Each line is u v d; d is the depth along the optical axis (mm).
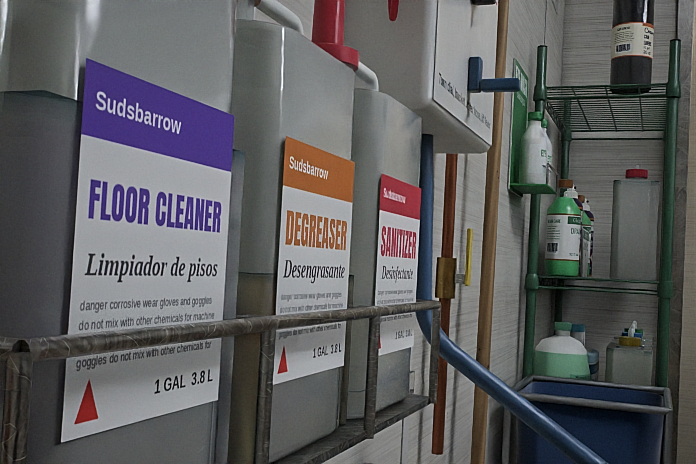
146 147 330
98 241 304
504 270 1819
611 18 2645
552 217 2052
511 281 1913
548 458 1675
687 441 3499
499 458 1850
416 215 703
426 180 936
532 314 2014
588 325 2621
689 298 3526
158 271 341
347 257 550
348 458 919
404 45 795
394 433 1081
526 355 2012
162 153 341
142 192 329
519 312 2045
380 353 624
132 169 322
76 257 293
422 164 937
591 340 2615
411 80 790
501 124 1385
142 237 330
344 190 540
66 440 291
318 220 500
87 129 296
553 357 2037
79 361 296
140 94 325
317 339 506
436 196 1239
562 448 866
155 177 337
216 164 383
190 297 366
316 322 468
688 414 3504
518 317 2033
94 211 301
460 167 1381
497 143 1381
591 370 2174
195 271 369
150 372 339
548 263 2055
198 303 372
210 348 384
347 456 915
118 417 319
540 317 2426
